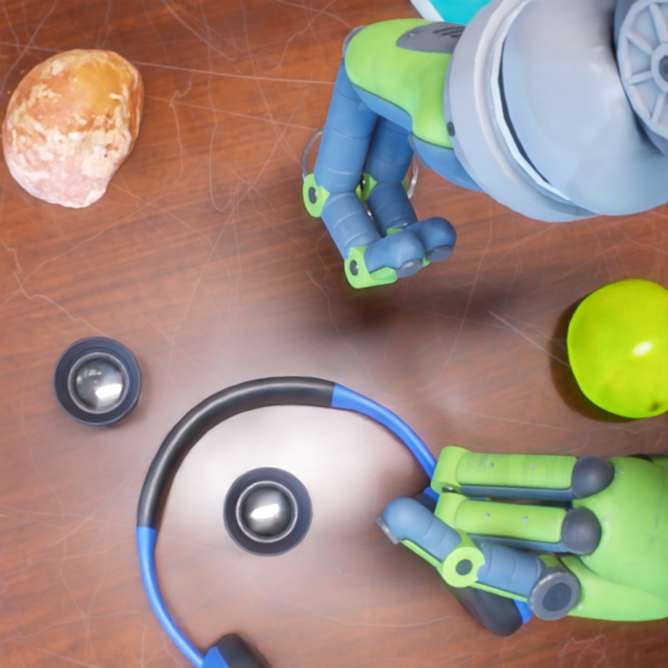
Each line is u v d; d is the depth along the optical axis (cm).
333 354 68.2
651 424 69.3
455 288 69.3
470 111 33.5
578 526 47.7
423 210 69.7
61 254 67.7
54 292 67.4
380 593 66.8
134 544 66.0
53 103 64.0
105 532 66.0
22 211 67.8
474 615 64.0
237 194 68.9
